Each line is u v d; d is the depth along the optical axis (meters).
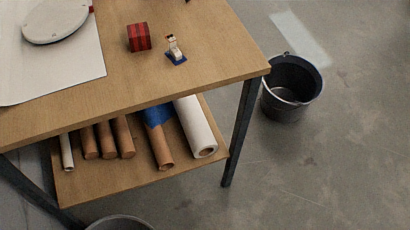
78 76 0.674
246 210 1.320
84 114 0.623
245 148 1.484
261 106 1.613
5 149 0.584
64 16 0.747
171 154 1.109
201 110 1.132
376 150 1.487
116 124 1.110
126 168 1.074
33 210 0.910
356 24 2.036
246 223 1.288
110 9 0.807
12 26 0.765
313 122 1.572
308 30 1.959
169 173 1.070
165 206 1.322
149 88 0.662
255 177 1.405
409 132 1.551
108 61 0.702
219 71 0.692
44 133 0.597
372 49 1.902
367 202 1.333
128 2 0.823
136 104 0.639
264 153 1.472
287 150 1.482
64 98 0.643
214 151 1.096
